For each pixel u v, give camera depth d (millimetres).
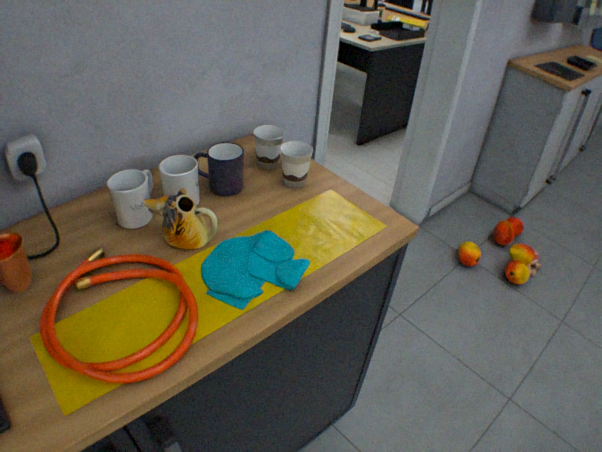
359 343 1087
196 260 779
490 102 2280
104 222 841
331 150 2979
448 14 1738
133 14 774
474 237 2349
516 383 1612
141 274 725
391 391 1569
